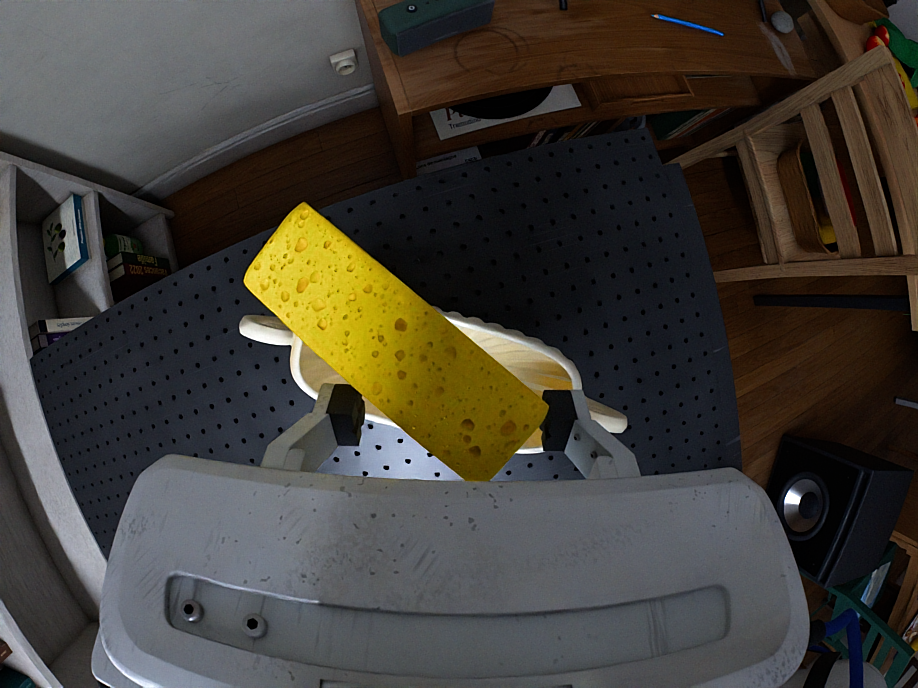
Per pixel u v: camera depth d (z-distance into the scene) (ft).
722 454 1.573
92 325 1.325
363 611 0.268
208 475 0.340
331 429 0.467
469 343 0.452
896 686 2.906
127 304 1.335
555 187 1.418
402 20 1.474
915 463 5.030
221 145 3.296
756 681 0.172
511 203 1.413
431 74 1.744
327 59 2.720
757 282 4.241
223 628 0.237
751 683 0.172
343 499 0.337
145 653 0.194
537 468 1.509
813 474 3.683
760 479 4.512
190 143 3.017
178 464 0.346
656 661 0.222
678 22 1.763
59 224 2.182
